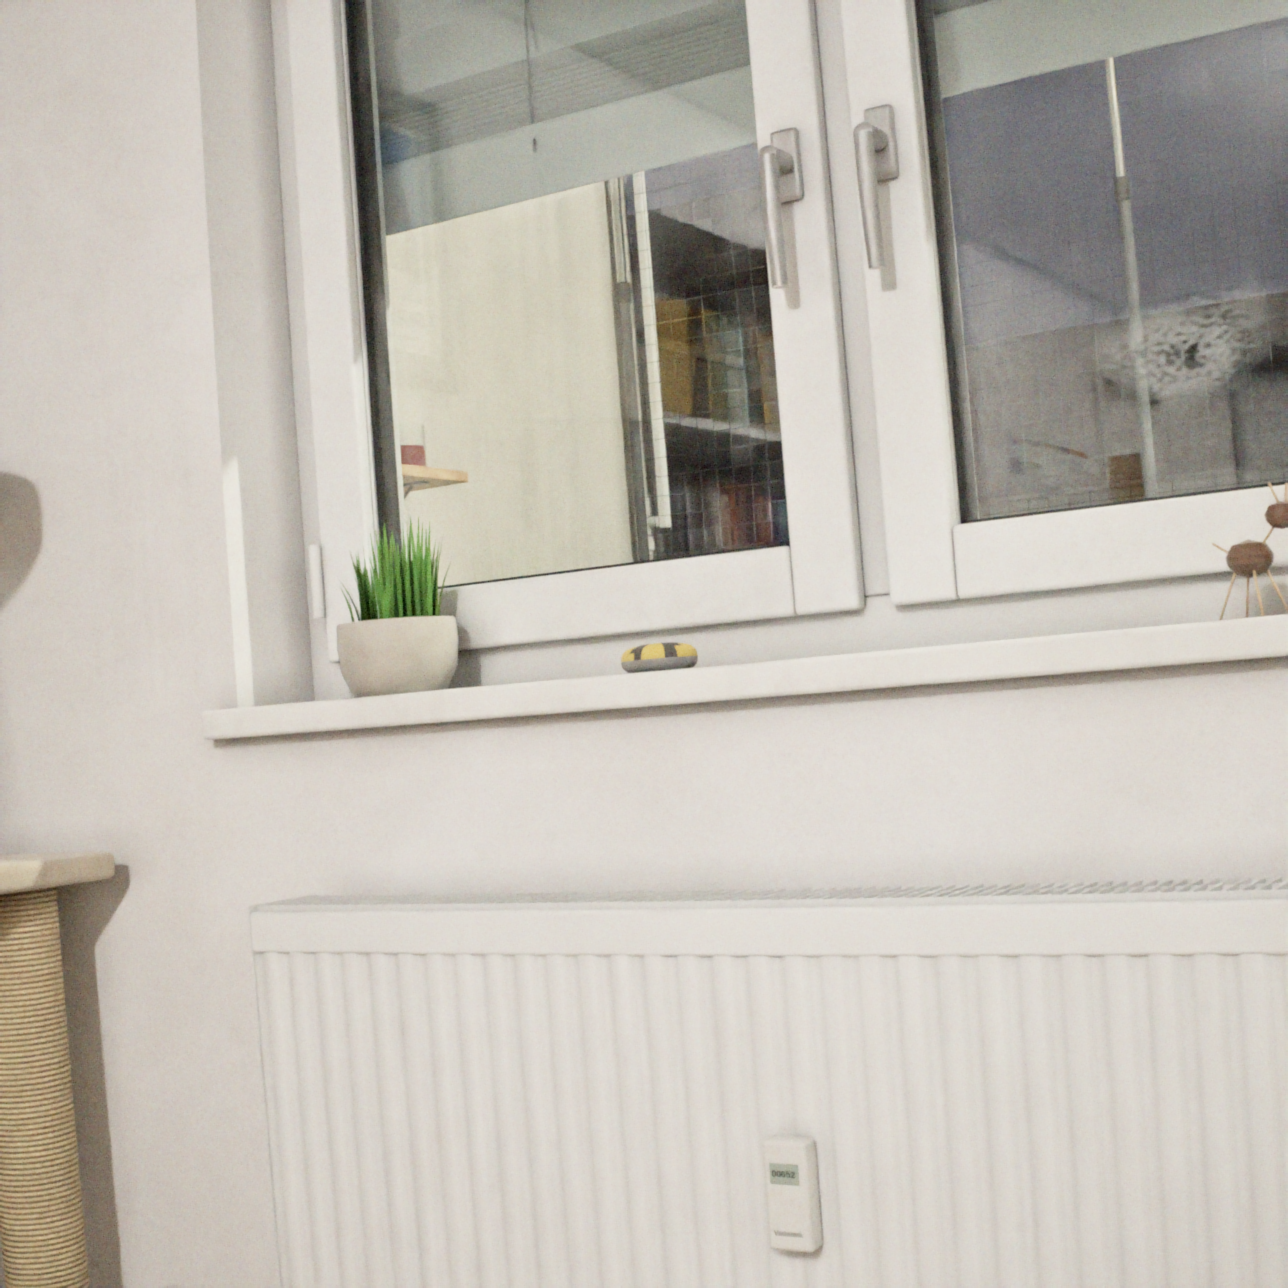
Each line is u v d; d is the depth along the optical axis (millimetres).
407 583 1886
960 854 1554
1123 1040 1349
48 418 2130
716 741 1675
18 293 2156
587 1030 1595
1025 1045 1390
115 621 2076
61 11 2114
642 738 1715
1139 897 1353
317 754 1922
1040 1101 1383
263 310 2061
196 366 2004
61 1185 1970
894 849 1585
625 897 1617
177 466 2021
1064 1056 1377
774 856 1646
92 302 2089
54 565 2128
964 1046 1415
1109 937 1353
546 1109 1622
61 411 2118
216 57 2024
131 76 2054
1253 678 1425
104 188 2078
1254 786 1425
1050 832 1512
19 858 2009
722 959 1524
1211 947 1314
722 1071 1526
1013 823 1529
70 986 2126
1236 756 1432
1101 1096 1362
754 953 1508
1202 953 1318
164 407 2031
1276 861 1417
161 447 2034
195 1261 2030
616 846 1732
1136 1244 1345
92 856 2006
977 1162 1413
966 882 1551
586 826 1749
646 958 1563
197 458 2005
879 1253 1456
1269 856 1420
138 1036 2069
